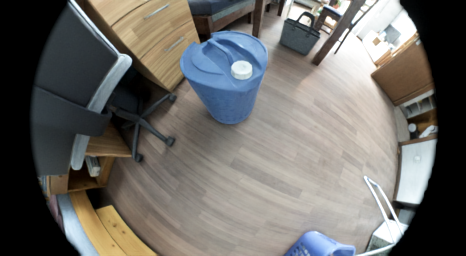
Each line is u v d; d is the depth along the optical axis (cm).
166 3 24.9
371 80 73.2
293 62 73.7
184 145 55.3
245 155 53.1
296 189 45.8
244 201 45.4
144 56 34.0
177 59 53.0
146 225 37.1
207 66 24.3
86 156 35.7
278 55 76.2
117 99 42.7
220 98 28.2
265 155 52.7
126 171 49.1
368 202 32.0
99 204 35.2
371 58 95.5
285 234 36.6
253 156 52.8
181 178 49.5
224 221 41.7
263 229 39.1
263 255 31.9
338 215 35.4
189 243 35.4
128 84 66.3
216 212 43.5
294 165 50.2
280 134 55.9
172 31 39.0
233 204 45.0
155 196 45.2
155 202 43.8
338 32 37.6
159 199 44.7
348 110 59.3
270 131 56.7
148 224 37.7
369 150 47.1
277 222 40.1
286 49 79.5
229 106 34.1
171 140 52.1
